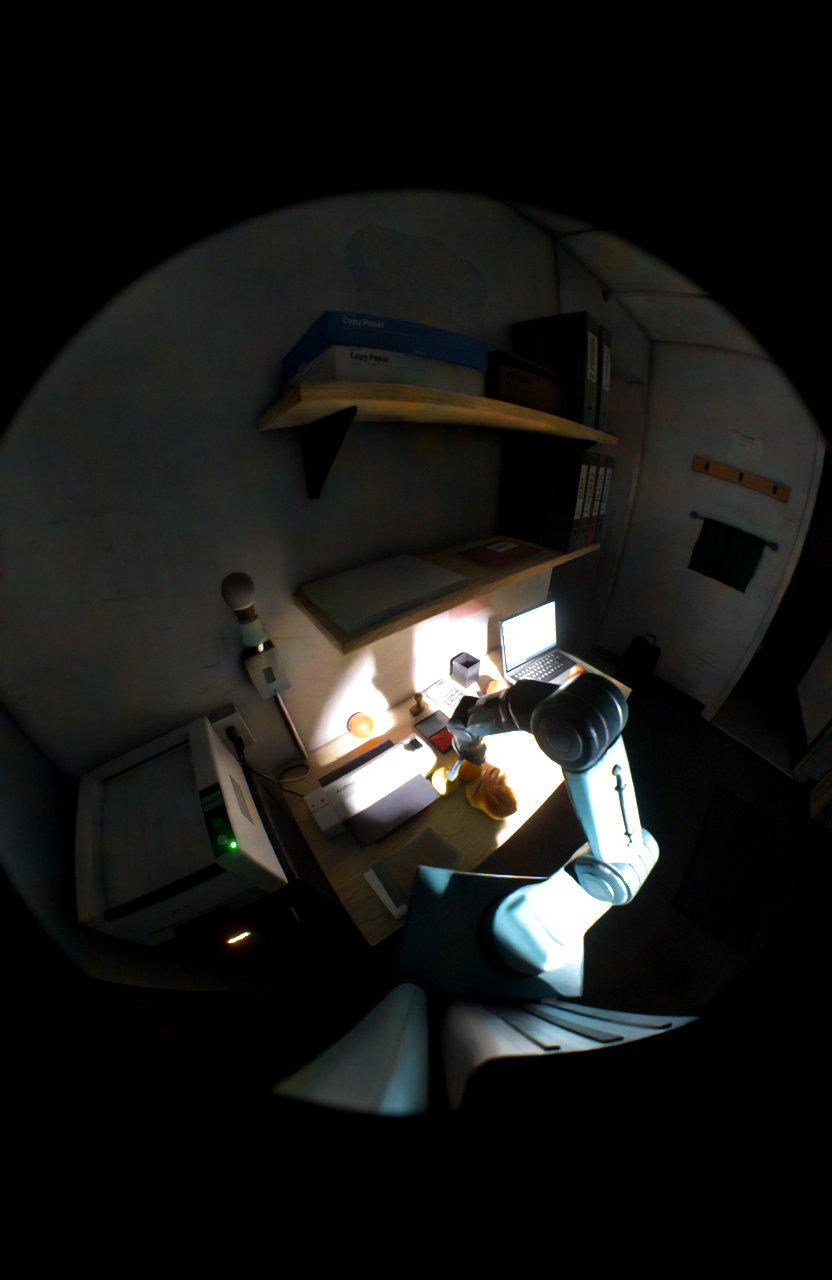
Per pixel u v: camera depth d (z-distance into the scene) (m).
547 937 0.273
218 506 0.456
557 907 0.307
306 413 0.345
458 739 0.540
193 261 0.174
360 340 0.272
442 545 0.834
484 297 0.486
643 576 1.815
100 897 0.259
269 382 0.393
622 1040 0.074
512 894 0.333
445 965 0.306
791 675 1.907
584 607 2.323
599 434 0.641
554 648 1.230
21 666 0.299
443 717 0.981
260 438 0.440
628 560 1.864
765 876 0.737
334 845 0.651
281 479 0.503
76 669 0.386
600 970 0.718
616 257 0.407
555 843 1.228
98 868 0.298
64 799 0.371
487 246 0.384
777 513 0.913
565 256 0.476
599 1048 0.139
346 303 0.368
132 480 0.339
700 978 0.514
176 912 0.325
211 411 0.365
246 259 0.221
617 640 2.175
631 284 0.542
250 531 0.515
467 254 0.386
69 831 0.339
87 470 0.279
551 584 2.505
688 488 1.319
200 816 0.433
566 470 0.683
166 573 0.447
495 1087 0.065
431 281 0.407
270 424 0.381
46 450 0.212
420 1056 0.070
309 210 0.189
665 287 0.458
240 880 0.389
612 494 1.658
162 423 0.325
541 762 0.820
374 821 0.668
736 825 1.037
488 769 0.782
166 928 0.324
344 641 0.472
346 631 0.489
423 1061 0.068
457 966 0.303
